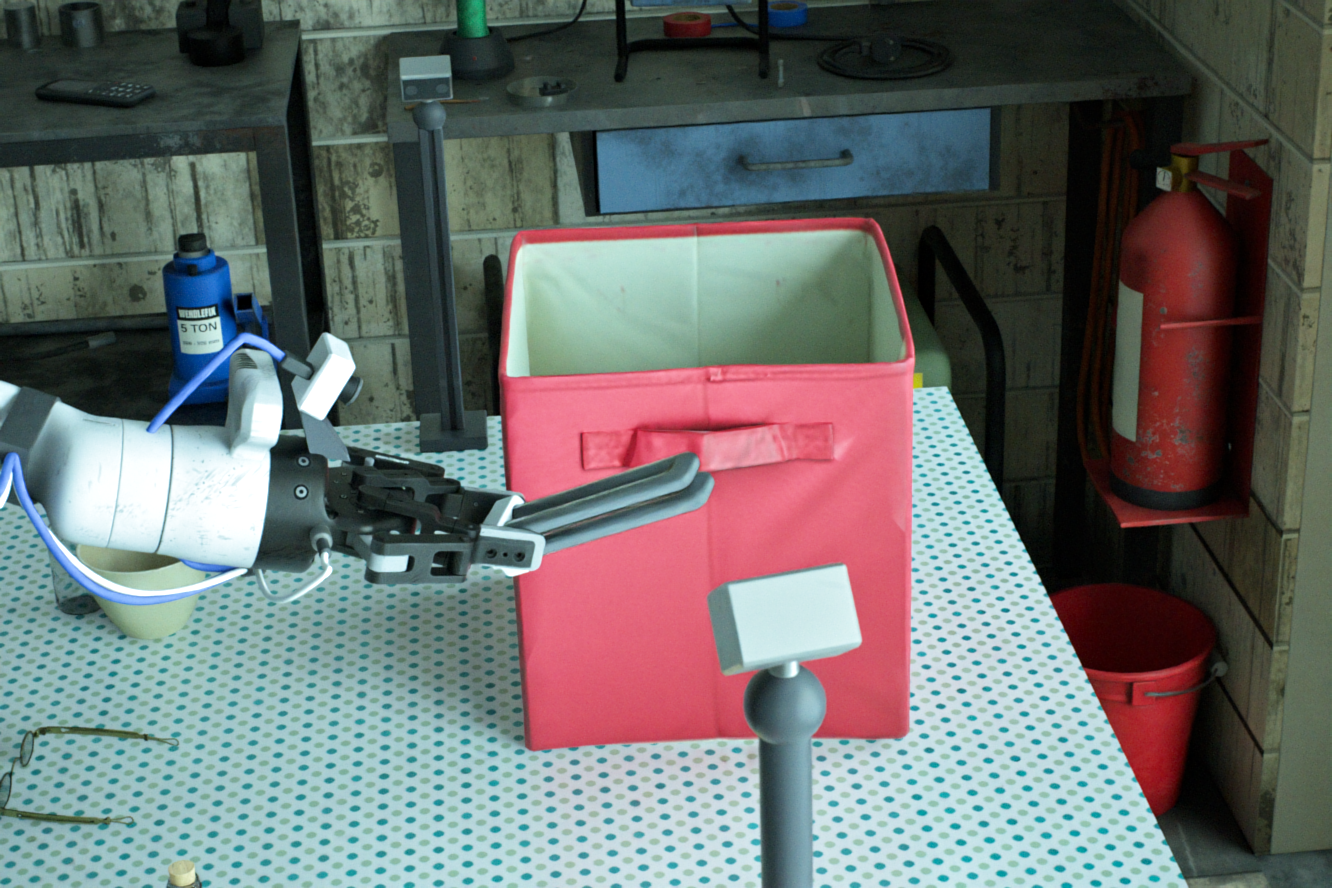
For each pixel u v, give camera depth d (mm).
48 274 3133
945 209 3215
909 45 2883
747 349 1799
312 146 3064
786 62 2845
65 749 1662
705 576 1581
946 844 1521
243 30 2825
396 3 3027
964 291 2916
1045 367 3328
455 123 2688
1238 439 2728
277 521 1268
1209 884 2745
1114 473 2755
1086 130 3144
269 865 1526
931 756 1616
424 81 1963
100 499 1242
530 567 1318
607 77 2813
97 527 1250
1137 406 2685
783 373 1516
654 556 1573
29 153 2610
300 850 1540
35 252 3119
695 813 1564
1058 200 3225
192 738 1670
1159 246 2598
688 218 3186
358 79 3063
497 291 2966
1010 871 1492
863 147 2752
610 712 1623
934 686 1699
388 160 3113
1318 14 2379
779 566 1576
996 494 1976
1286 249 2529
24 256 3120
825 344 1799
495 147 3119
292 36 2921
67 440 1248
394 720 1683
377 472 1326
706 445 1516
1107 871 1488
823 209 3199
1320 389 2540
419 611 1827
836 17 3026
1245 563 2747
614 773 1611
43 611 1848
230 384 1301
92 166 3078
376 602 1843
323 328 3090
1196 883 2747
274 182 2650
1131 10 3049
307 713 1696
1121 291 2664
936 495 1978
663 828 1549
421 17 3037
